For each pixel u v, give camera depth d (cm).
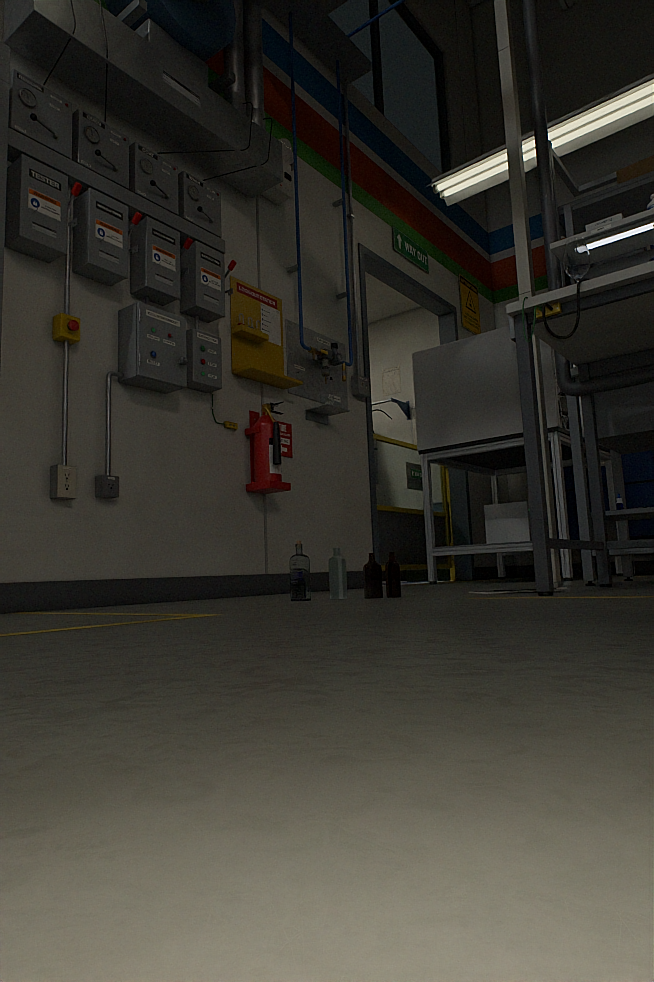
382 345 663.0
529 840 20.1
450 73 571.3
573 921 15.5
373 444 397.5
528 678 49.4
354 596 243.1
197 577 275.2
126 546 250.0
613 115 383.8
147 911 16.7
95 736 36.0
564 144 410.5
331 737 33.8
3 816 24.0
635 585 245.2
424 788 25.3
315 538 343.4
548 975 13.4
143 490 259.3
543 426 264.7
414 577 528.5
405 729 34.9
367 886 17.6
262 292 331.4
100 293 254.0
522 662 57.9
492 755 29.4
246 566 300.3
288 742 33.1
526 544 366.4
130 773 28.8
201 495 283.4
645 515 266.5
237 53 311.0
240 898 17.2
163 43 265.2
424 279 482.7
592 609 122.8
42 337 232.3
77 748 33.6
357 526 375.7
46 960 14.7
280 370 335.6
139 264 262.7
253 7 326.5
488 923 15.5
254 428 305.2
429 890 17.2
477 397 391.9
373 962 14.1
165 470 269.3
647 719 35.1
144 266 260.4
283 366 337.9
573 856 18.9
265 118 317.7
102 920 16.3
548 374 364.8
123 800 25.3
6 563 212.7
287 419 336.4
